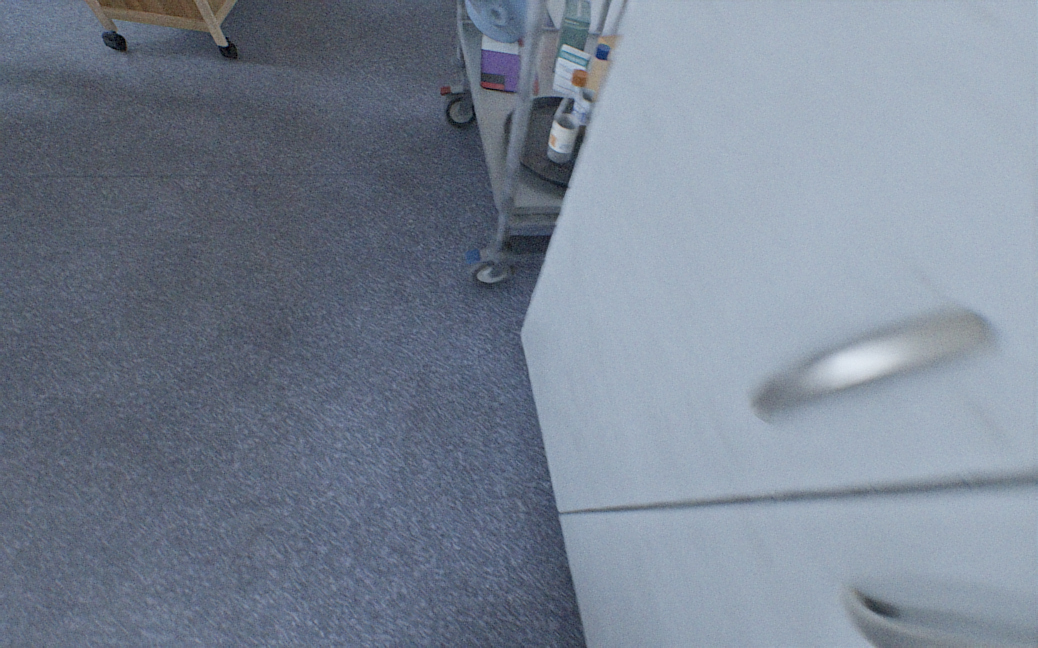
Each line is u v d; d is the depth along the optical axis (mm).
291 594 659
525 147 867
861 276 168
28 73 1137
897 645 142
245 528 693
